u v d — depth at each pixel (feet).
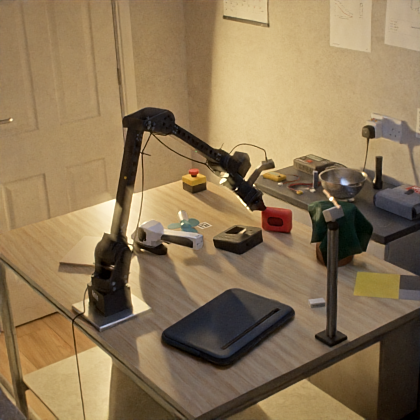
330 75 10.096
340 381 9.566
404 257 8.582
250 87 11.514
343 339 6.693
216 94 12.259
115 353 6.756
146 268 8.107
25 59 11.129
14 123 11.297
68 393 9.409
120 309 7.236
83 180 12.242
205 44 12.148
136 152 7.187
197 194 9.917
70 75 11.592
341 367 9.478
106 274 7.308
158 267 8.116
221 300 7.247
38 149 11.632
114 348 6.755
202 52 12.269
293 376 6.442
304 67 10.456
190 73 12.694
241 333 6.724
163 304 7.412
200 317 6.985
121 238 7.188
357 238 7.783
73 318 7.347
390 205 8.791
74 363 9.986
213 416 6.015
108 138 12.279
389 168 9.683
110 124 12.227
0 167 11.363
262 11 10.829
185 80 12.803
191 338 6.678
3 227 11.668
